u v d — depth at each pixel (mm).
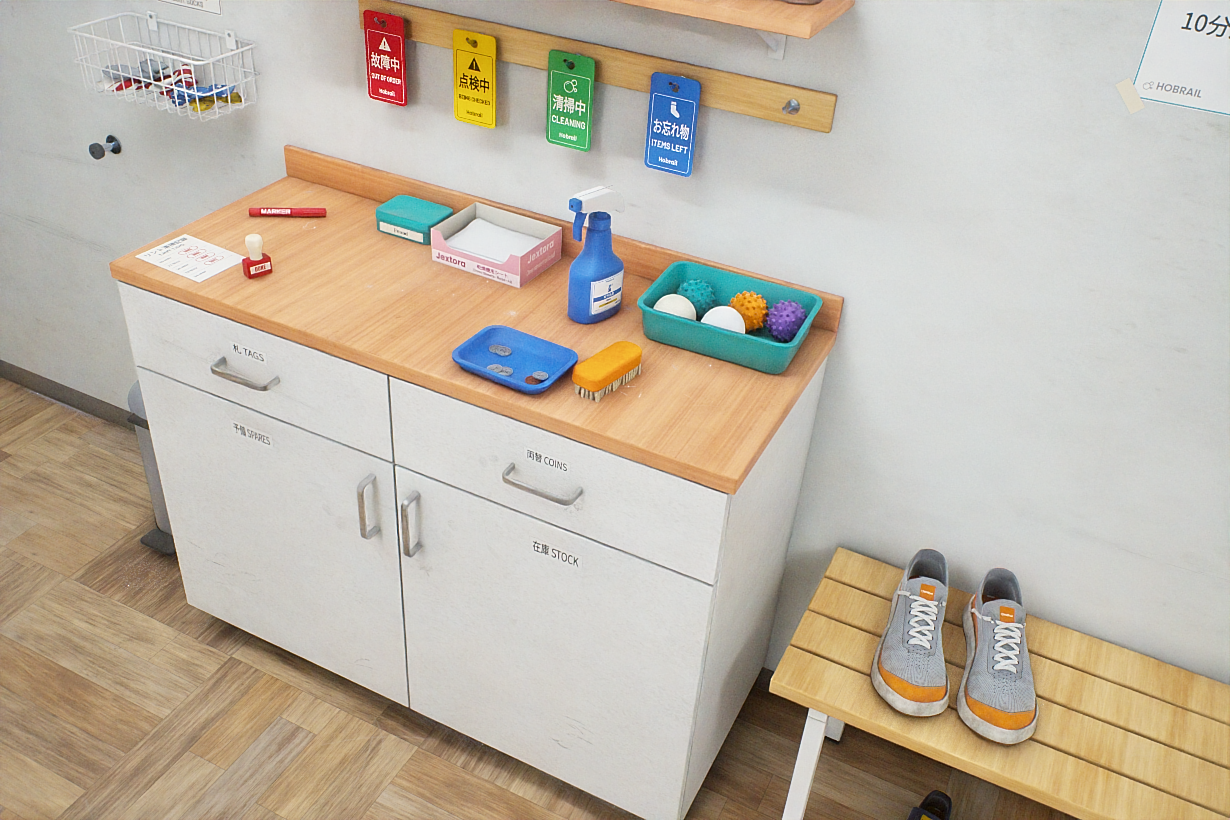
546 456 1554
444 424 1617
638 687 1712
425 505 1729
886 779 2073
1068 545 1759
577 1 1681
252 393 1788
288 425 1787
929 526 1861
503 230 1904
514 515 1646
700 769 1884
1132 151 1431
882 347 1735
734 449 1470
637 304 1664
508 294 1782
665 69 1655
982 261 1594
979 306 1629
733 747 2112
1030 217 1532
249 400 1801
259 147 2132
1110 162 1450
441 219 1910
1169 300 1502
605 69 1700
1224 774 1585
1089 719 1654
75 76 2268
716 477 1430
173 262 1800
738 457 1456
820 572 2019
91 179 2406
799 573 2043
